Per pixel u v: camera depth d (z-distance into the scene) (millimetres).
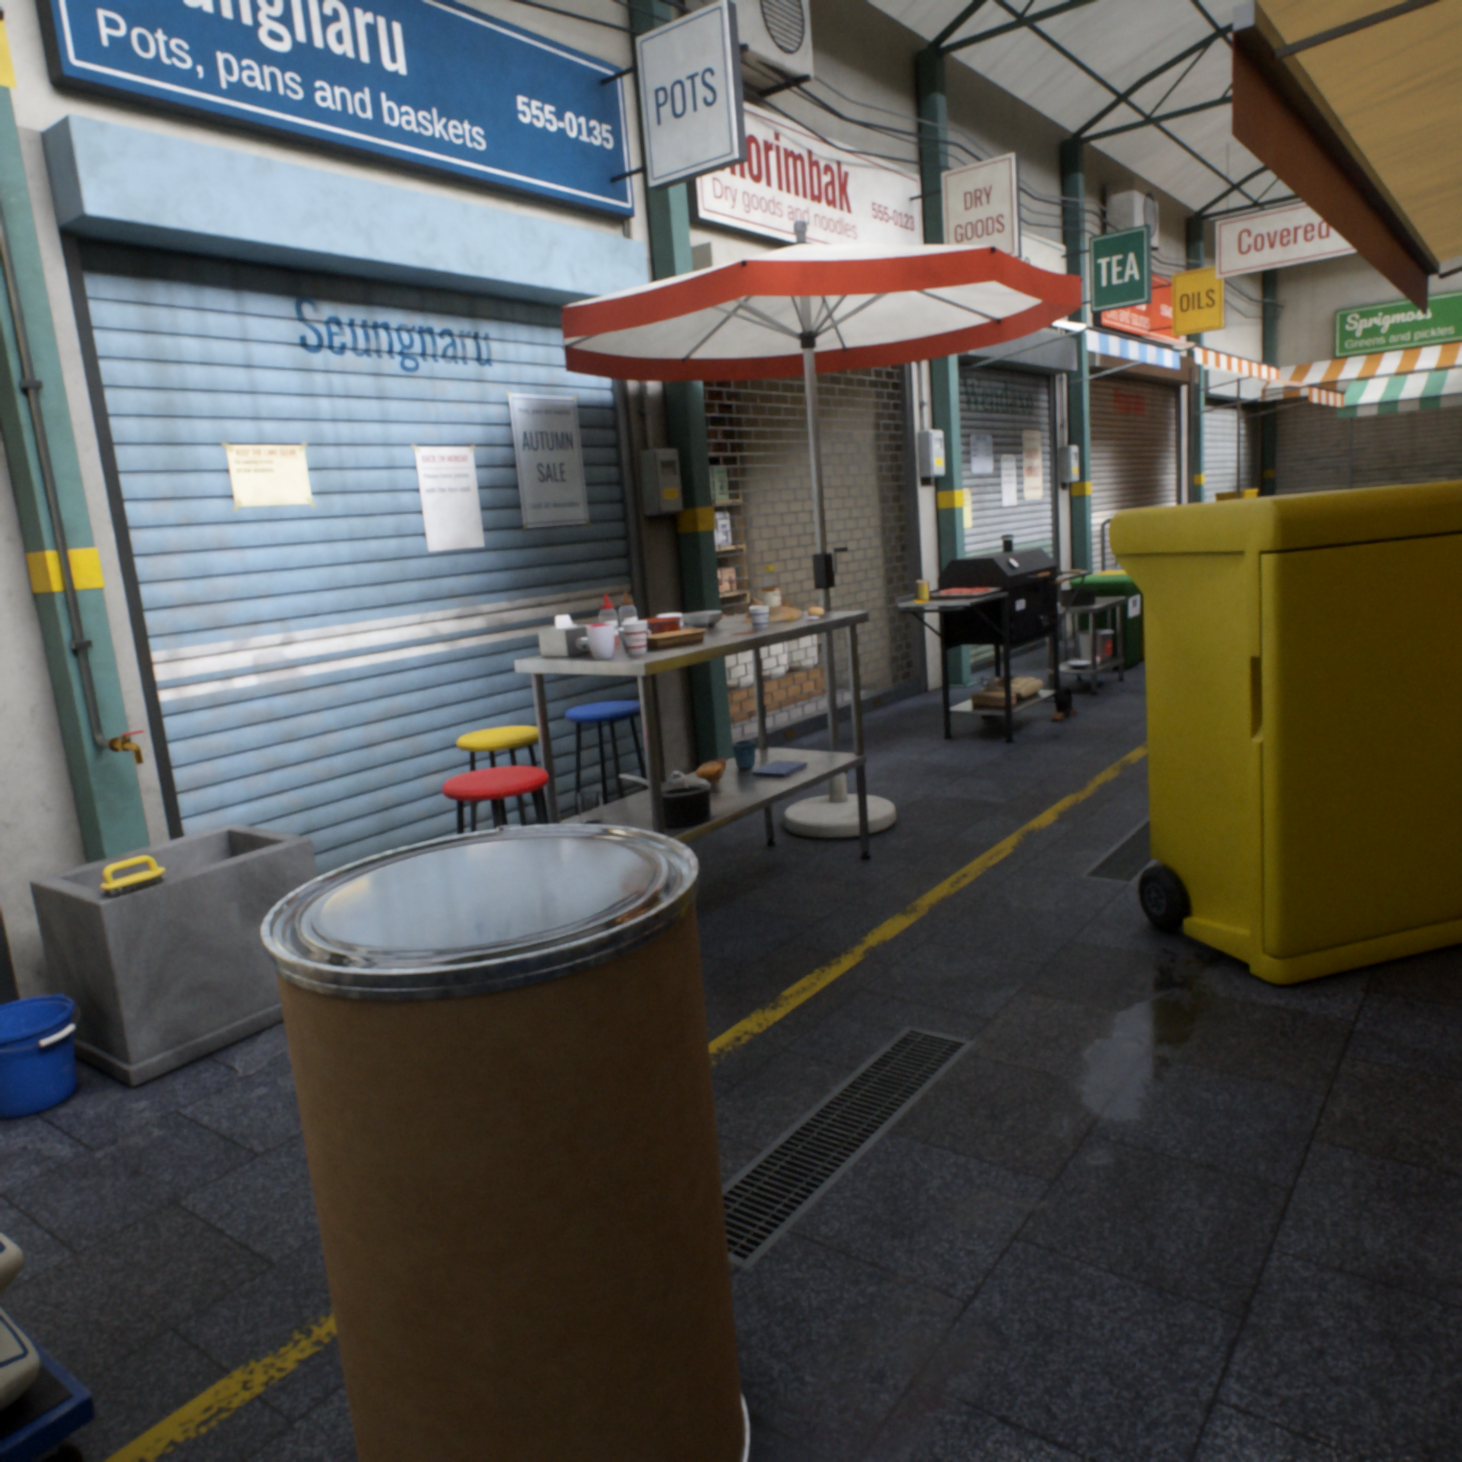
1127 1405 1650
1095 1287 1900
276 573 3992
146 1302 2067
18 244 3090
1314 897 2929
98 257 3457
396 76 4125
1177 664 3206
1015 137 8842
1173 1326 1797
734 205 5802
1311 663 2823
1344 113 3012
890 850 4408
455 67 4337
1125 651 8212
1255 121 2465
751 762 4187
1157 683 3304
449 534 4590
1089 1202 2128
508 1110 1251
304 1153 2536
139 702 3564
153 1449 1718
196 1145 2610
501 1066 1241
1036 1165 2259
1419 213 4321
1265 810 2897
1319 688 2841
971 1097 2537
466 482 4649
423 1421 1338
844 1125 2485
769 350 5367
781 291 3468
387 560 4374
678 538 5696
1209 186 12220
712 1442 1489
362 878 1568
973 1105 2502
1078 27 8066
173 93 3478
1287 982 2943
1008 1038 2798
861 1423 1658
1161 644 3263
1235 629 2938
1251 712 2904
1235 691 2968
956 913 3676
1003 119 8645
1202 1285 1883
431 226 4161
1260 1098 2434
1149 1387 1680
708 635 3764
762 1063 2776
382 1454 1396
